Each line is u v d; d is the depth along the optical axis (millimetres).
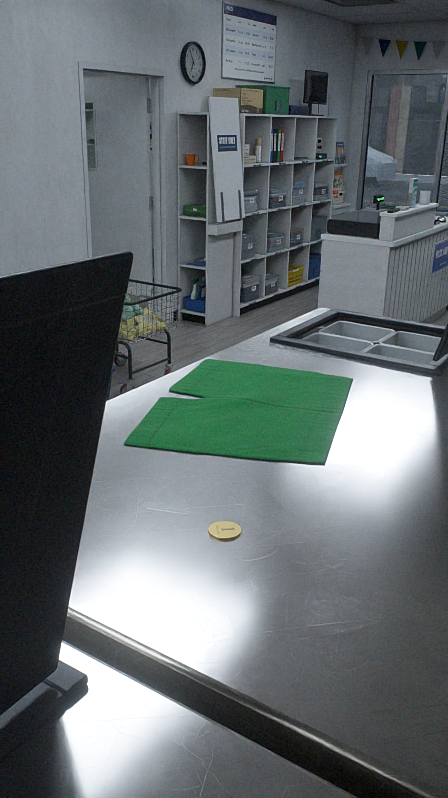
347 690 413
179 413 789
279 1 6797
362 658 438
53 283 251
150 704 400
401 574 520
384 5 6909
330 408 811
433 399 852
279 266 7370
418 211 5512
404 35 8059
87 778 355
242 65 6548
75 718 390
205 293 6626
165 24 5584
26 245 4896
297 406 816
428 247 5996
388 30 8136
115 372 5189
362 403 835
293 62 7304
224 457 694
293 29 7168
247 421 773
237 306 6679
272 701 404
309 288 7936
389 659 437
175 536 561
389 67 8249
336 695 409
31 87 4648
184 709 397
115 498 615
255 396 834
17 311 243
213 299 6407
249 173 6718
